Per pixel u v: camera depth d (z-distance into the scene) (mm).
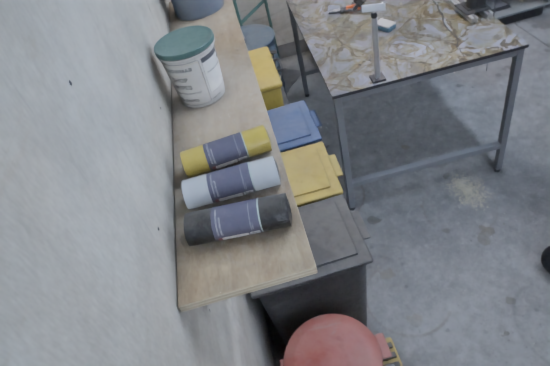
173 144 1105
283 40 3803
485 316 1932
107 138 666
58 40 589
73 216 490
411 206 2446
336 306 1721
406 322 1984
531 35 3390
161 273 735
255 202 822
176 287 796
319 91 3427
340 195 1778
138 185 748
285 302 1614
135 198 714
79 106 595
